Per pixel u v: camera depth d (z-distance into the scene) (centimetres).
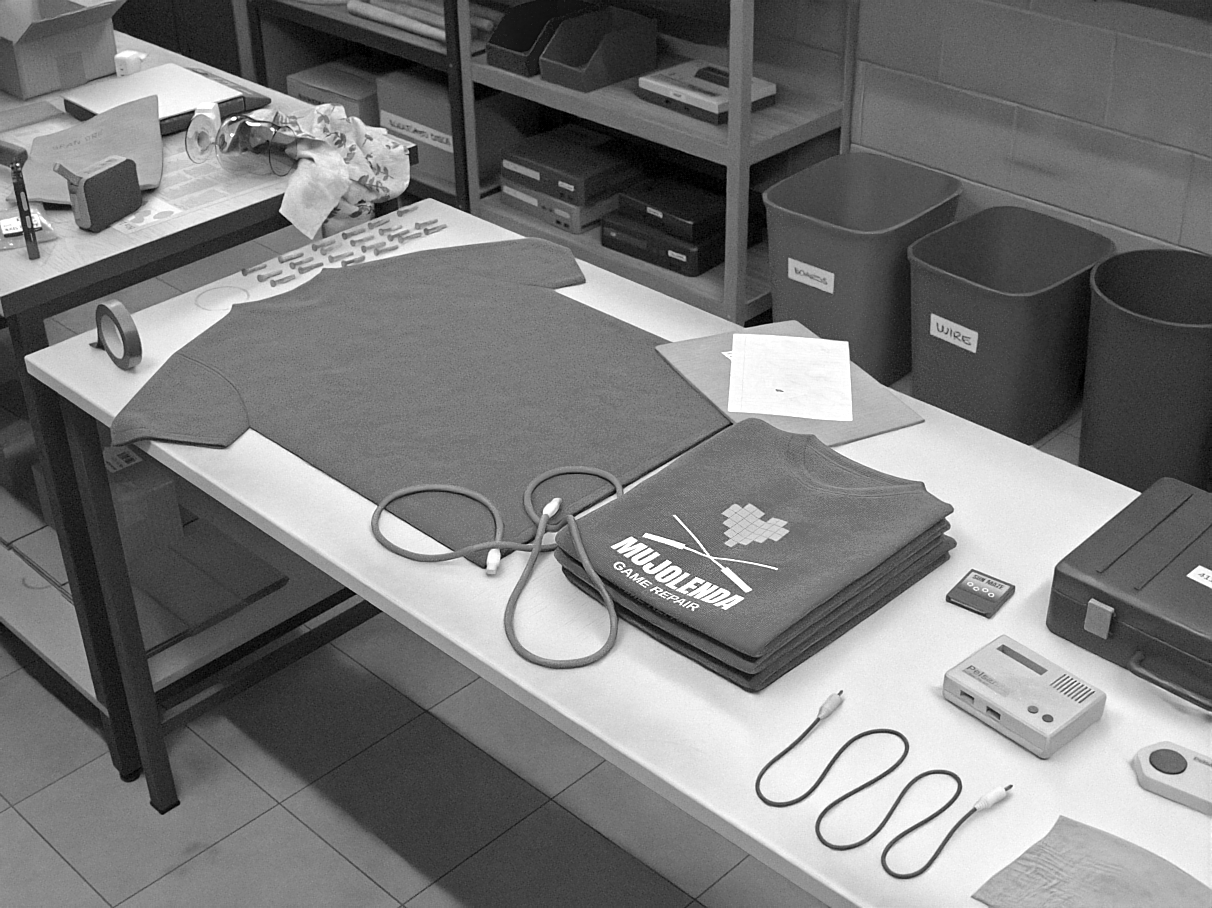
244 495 181.1
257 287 225.6
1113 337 299.5
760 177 399.7
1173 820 136.4
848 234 330.1
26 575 277.2
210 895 236.2
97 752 262.5
